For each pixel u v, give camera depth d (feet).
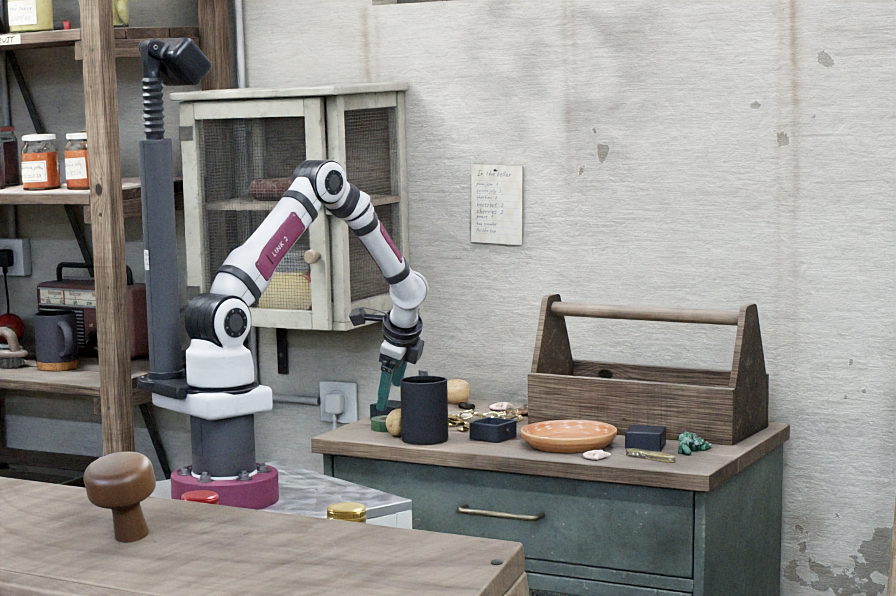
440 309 11.254
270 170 11.858
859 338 9.570
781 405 9.924
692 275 10.156
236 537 2.140
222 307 9.010
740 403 9.420
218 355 9.021
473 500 9.731
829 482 9.798
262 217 11.894
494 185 10.861
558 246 10.673
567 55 10.433
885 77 9.248
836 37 9.386
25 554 2.224
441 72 10.989
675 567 9.021
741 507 9.333
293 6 11.603
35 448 13.641
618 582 9.242
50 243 13.234
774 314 9.872
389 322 10.106
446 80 10.976
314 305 10.789
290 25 11.641
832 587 9.863
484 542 1.989
